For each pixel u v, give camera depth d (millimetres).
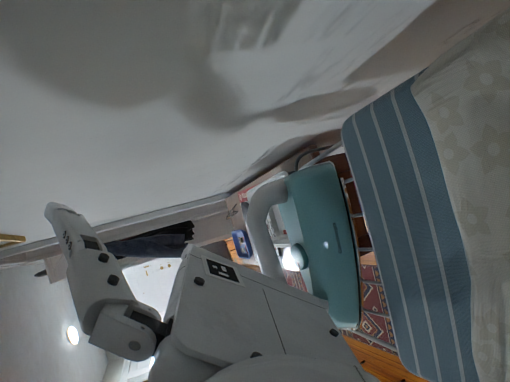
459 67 223
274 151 776
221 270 141
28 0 138
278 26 238
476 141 230
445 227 283
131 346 90
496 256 234
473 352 271
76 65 208
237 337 95
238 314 110
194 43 231
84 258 106
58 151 355
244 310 115
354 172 394
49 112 259
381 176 350
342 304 450
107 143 385
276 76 336
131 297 99
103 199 739
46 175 425
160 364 82
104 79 240
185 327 87
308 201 427
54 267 2166
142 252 2286
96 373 3890
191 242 3401
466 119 233
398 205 336
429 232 303
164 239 2365
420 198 305
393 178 334
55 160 380
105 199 747
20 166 356
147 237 2355
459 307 283
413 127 290
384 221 364
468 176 245
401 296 363
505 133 206
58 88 228
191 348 79
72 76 219
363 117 352
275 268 429
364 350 1999
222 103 373
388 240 365
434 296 313
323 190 426
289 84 370
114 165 491
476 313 262
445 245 287
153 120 360
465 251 266
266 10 212
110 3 162
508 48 185
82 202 696
